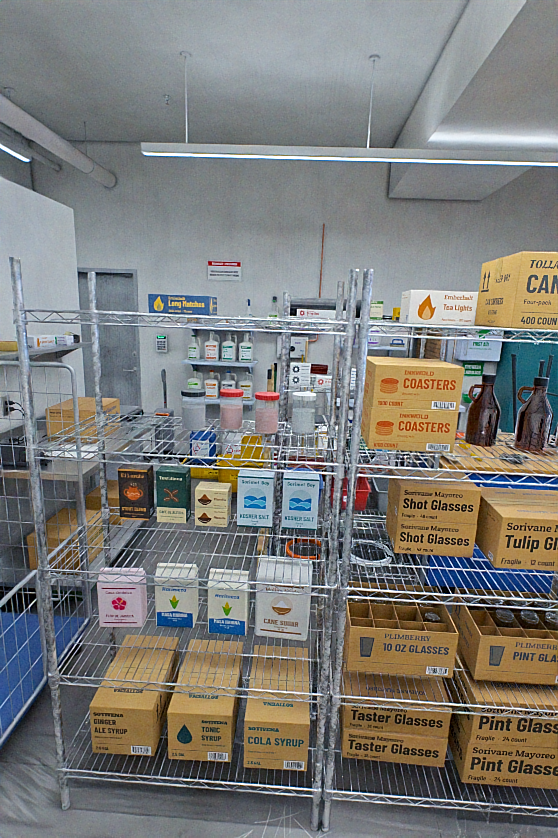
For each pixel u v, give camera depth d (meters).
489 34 2.015
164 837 1.521
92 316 1.617
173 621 1.689
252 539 3.534
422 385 1.353
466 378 4.875
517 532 1.443
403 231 4.571
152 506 1.746
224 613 1.646
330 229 4.601
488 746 1.517
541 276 1.224
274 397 1.499
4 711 1.788
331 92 3.339
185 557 3.241
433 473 1.627
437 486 1.502
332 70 3.038
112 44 2.837
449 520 1.511
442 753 1.593
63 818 1.566
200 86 3.327
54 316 3.175
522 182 4.416
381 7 2.400
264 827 1.562
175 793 1.660
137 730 1.582
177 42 2.788
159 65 3.061
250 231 4.643
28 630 2.236
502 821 1.610
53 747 1.815
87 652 2.318
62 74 3.231
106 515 1.798
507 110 2.538
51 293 3.124
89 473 2.341
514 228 4.513
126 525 3.145
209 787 1.536
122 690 1.633
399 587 1.734
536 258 1.215
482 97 2.401
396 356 4.859
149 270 4.782
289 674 1.735
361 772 1.763
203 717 1.553
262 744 1.554
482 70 2.142
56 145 3.527
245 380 4.803
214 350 4.705
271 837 1.533
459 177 3.766
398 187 4.125
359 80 3.154
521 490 1.663
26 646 2.131
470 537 1.515
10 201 2.653
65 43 2.846
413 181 3.926
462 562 2.785
